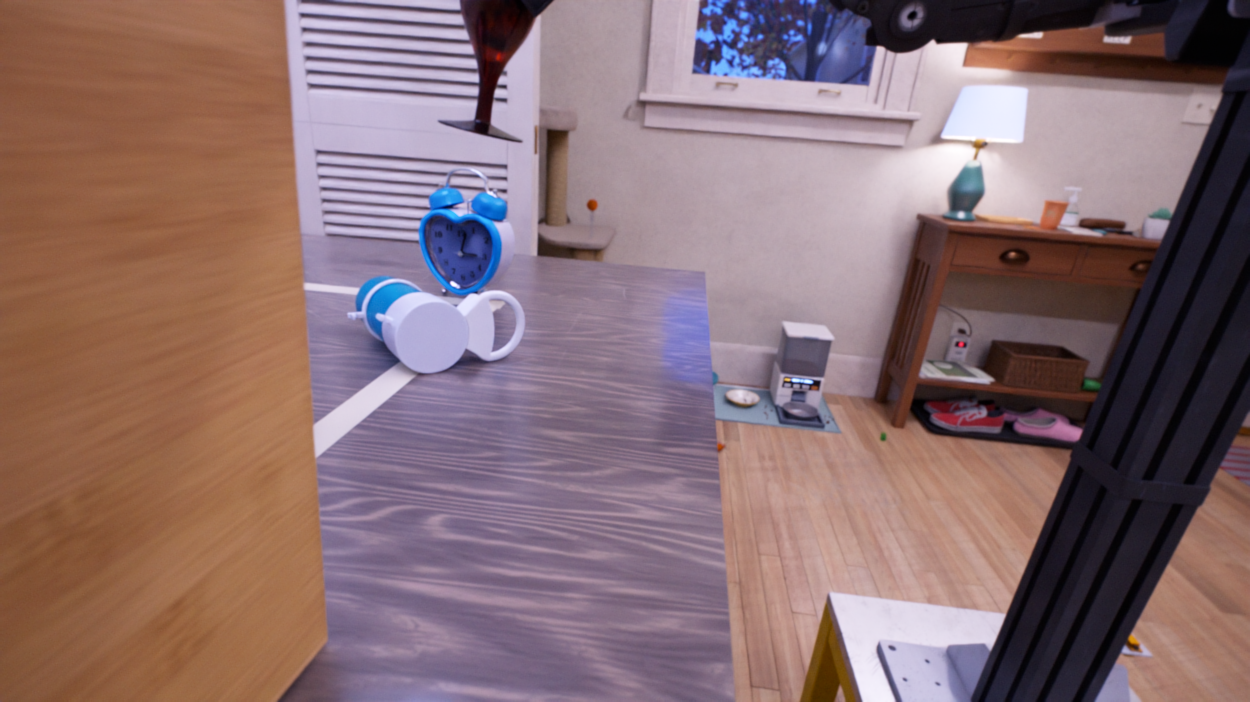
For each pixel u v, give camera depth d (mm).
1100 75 2081
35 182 124
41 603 141
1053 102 2138
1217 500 2003
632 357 638
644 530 362
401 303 543
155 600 172
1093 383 2272
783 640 1304
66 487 141
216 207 168
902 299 2397
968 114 1984
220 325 177
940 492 1925
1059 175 2224
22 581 136
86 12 127
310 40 1228
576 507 379
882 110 2162
